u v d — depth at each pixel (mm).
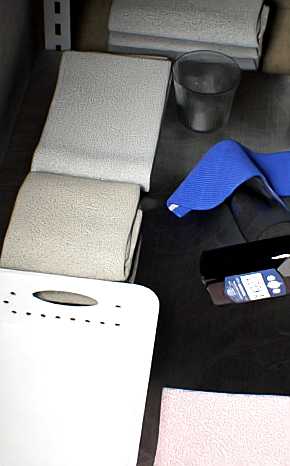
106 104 1332
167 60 1394
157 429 1034
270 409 1049
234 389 1070
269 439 1027
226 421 1038
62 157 1252
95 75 1370
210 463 1006
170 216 1231
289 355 1102
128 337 1101
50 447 1011
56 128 1294
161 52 1533
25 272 1059
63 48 1483
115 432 1026
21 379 1063
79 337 1102
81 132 1293
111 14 1510
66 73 1374
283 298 1154
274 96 1389
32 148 1299
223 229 1221
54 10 1434
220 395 1058
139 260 1183
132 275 1157
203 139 1324
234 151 1235
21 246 1111
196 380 1076
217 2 1539
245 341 1112
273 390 1071
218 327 1123
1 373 1067
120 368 1078
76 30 1668
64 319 1095
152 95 1343
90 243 1115
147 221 1224
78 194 1167
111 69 1378
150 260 1183
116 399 1052
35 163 1255
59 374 1069
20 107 1352
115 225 1137
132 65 1384
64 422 1031
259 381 1078
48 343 1095
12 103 1399
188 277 1169
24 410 1038
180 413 1041
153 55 1410
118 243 1119
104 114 1319
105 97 1341
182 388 1068
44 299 1128
